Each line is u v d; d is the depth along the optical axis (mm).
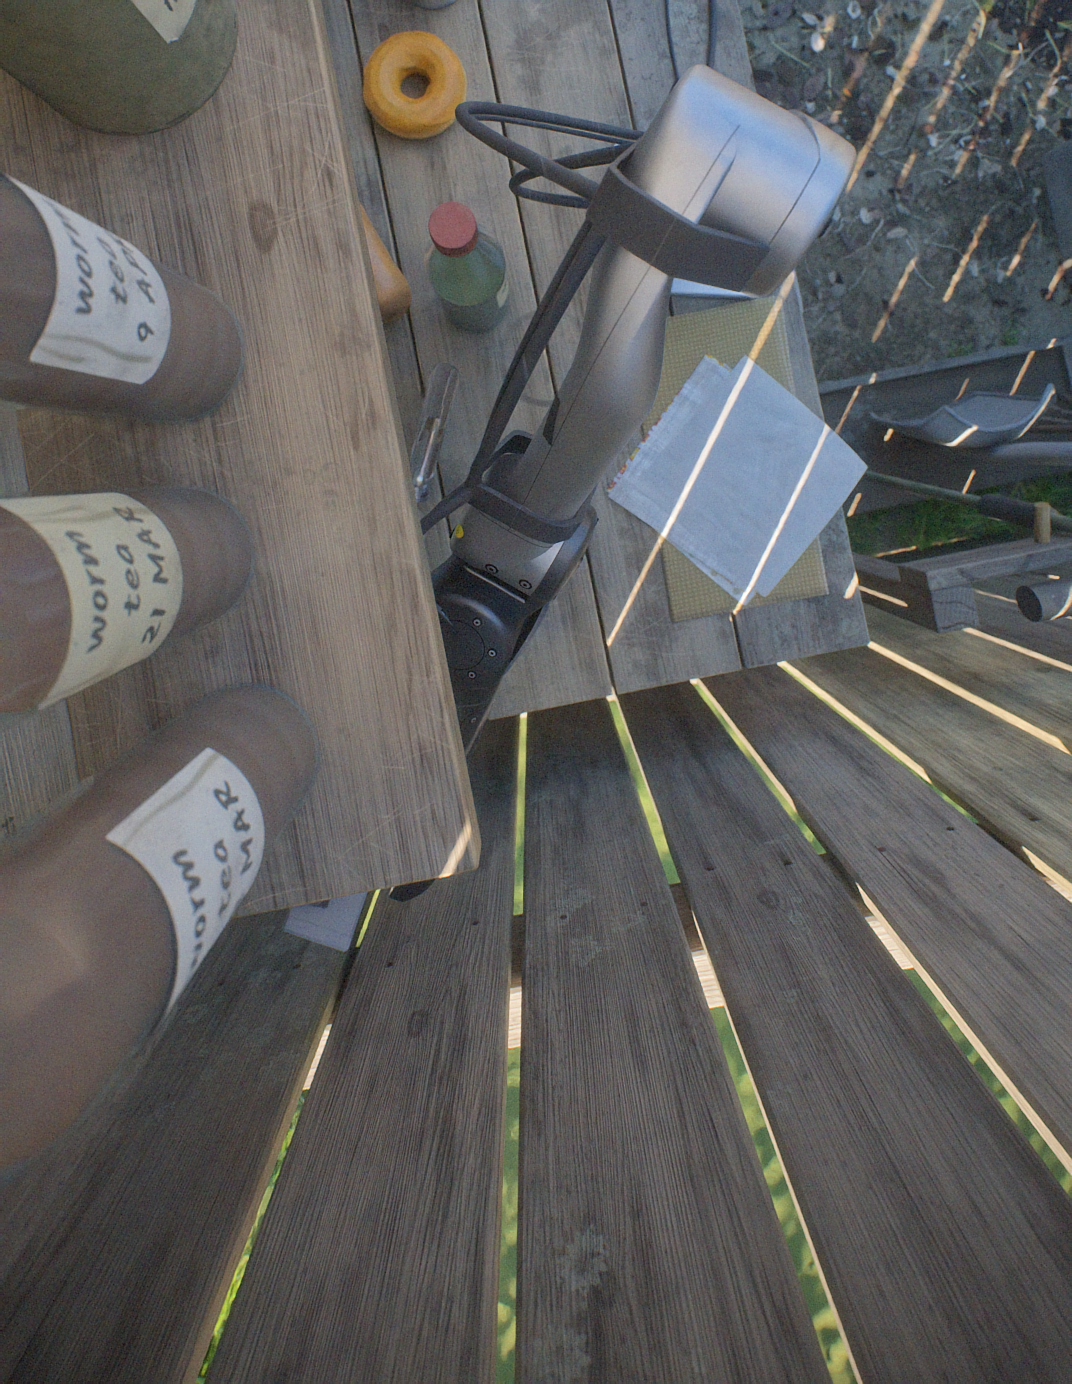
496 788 772
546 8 734
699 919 503
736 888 526
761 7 1571
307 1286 315
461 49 733
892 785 627
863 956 438
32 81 283
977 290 1551
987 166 1558
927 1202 299
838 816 596
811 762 697
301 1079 438
